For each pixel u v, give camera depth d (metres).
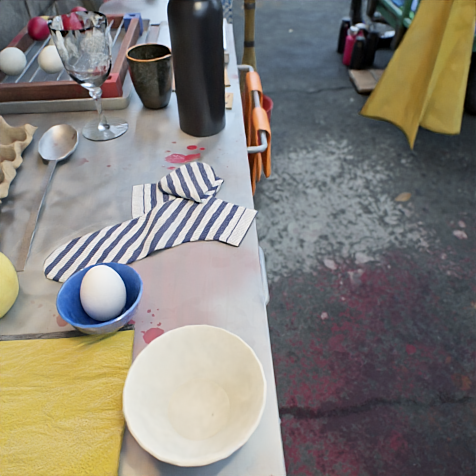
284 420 1.108
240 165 0.580
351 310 1.353
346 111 2.270
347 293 1.401
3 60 0.691
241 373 0.338
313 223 1.645
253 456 0.315
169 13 0.519
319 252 1.535
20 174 0.573
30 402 0.337
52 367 0.357
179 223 0.493
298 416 1.114
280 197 1.760
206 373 0.354
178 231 0.484
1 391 0.342
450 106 1.780
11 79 0.784
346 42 2.624
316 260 1.508
